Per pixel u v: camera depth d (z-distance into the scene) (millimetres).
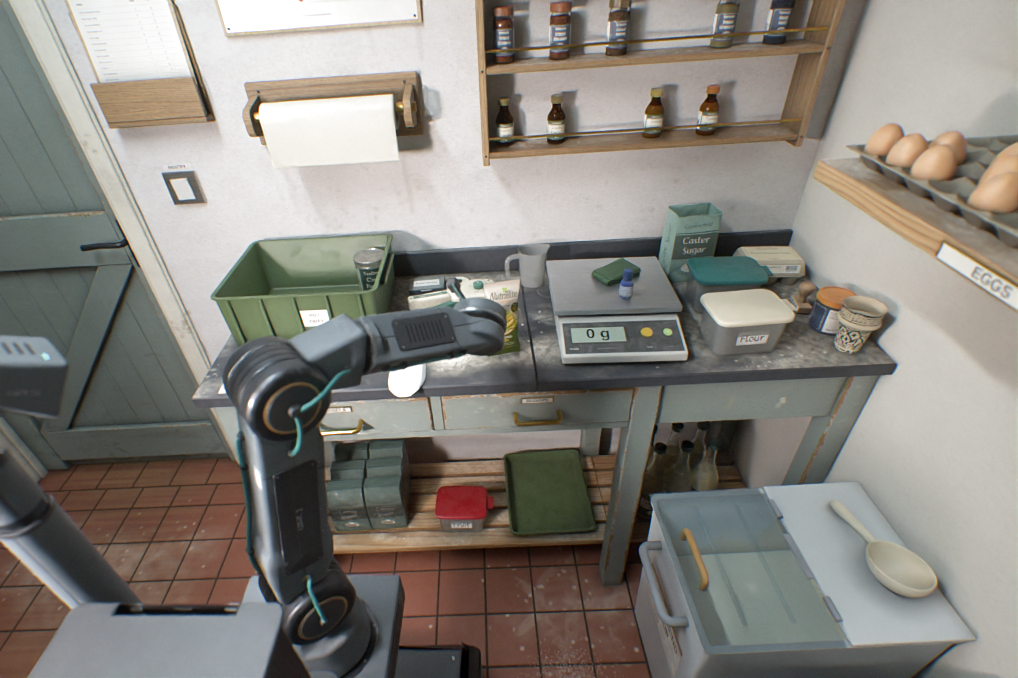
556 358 1179
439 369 1174
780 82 1230
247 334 1255
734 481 1798
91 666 468
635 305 1175
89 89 1234
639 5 1138
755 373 1109
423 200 1400
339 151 1207
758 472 1706
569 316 1199
